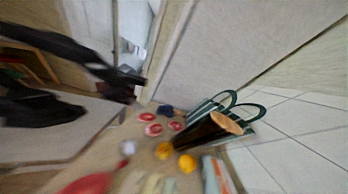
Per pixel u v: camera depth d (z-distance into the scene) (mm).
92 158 195
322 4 249
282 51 342
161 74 470
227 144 381
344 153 162
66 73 1138
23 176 482
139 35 1939
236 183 275
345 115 183
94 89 1385
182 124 493
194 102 614
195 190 226
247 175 263
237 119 374
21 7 684
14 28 120
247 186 250
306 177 181
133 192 175
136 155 241
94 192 144
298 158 202
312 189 168
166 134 365
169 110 503
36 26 771
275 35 309
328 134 187
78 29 809
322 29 287
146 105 509
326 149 179
